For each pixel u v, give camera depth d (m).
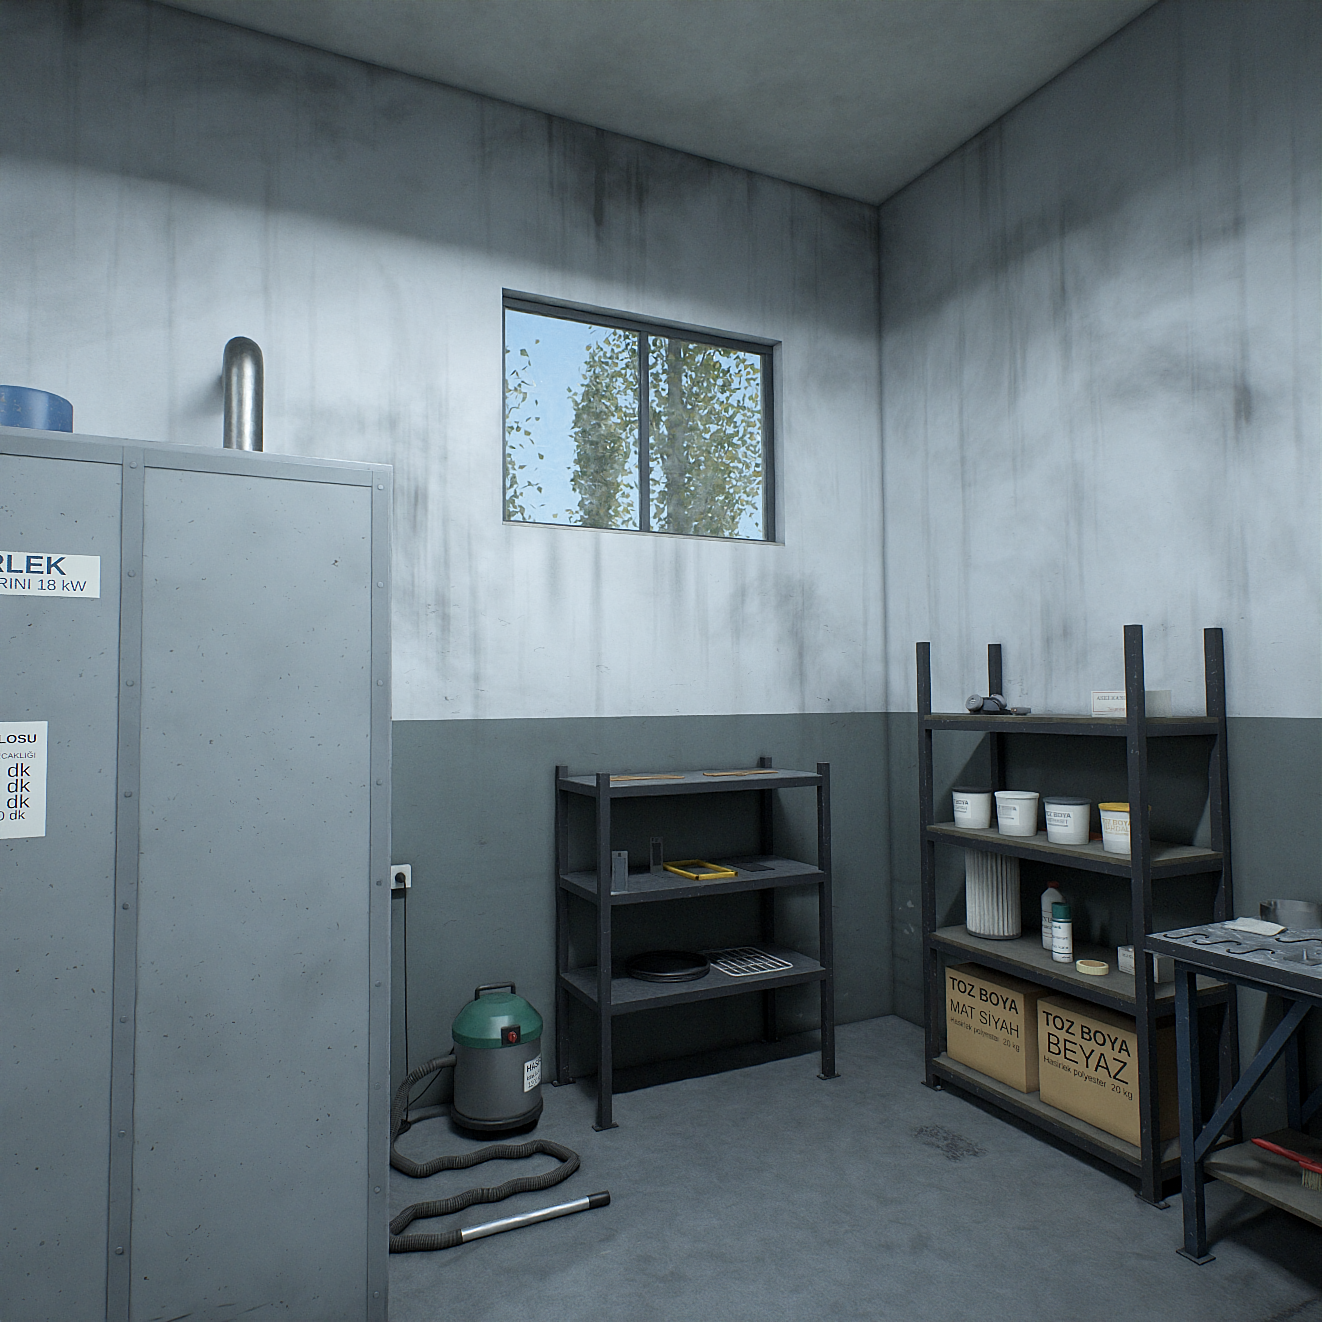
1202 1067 3.217
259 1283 2.100
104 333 3.260
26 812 1.947
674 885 3.624
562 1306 2.432
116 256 3.287
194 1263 2.046
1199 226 3.262
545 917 3.867
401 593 3.667
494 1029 3.351
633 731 4.079
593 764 3.990
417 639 3.686
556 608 3.947
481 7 3.412
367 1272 2.199
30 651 1.962
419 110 3.783
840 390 4.656
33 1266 1.920
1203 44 3.259
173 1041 2.046
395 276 3.711
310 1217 2.152
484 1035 3.338
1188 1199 2.633
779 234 4.534
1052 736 3.790
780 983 3.778
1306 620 2.931
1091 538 3.636
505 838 3.807
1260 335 3.069
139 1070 2.016
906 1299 2.450
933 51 3.665
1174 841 3.315
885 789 4.671
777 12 3.449
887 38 3.590
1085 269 3.677
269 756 2.155
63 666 1.987
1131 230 3.499
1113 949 3.513
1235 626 3.130
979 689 4.145
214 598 2.120
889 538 4.697
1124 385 3.516
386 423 3.670
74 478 2.011
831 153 4.341
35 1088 1.934
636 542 4.125
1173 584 3.330
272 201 3.522
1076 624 3.693
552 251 4.010
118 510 2.044
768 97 3.934
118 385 3.272
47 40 3.225
